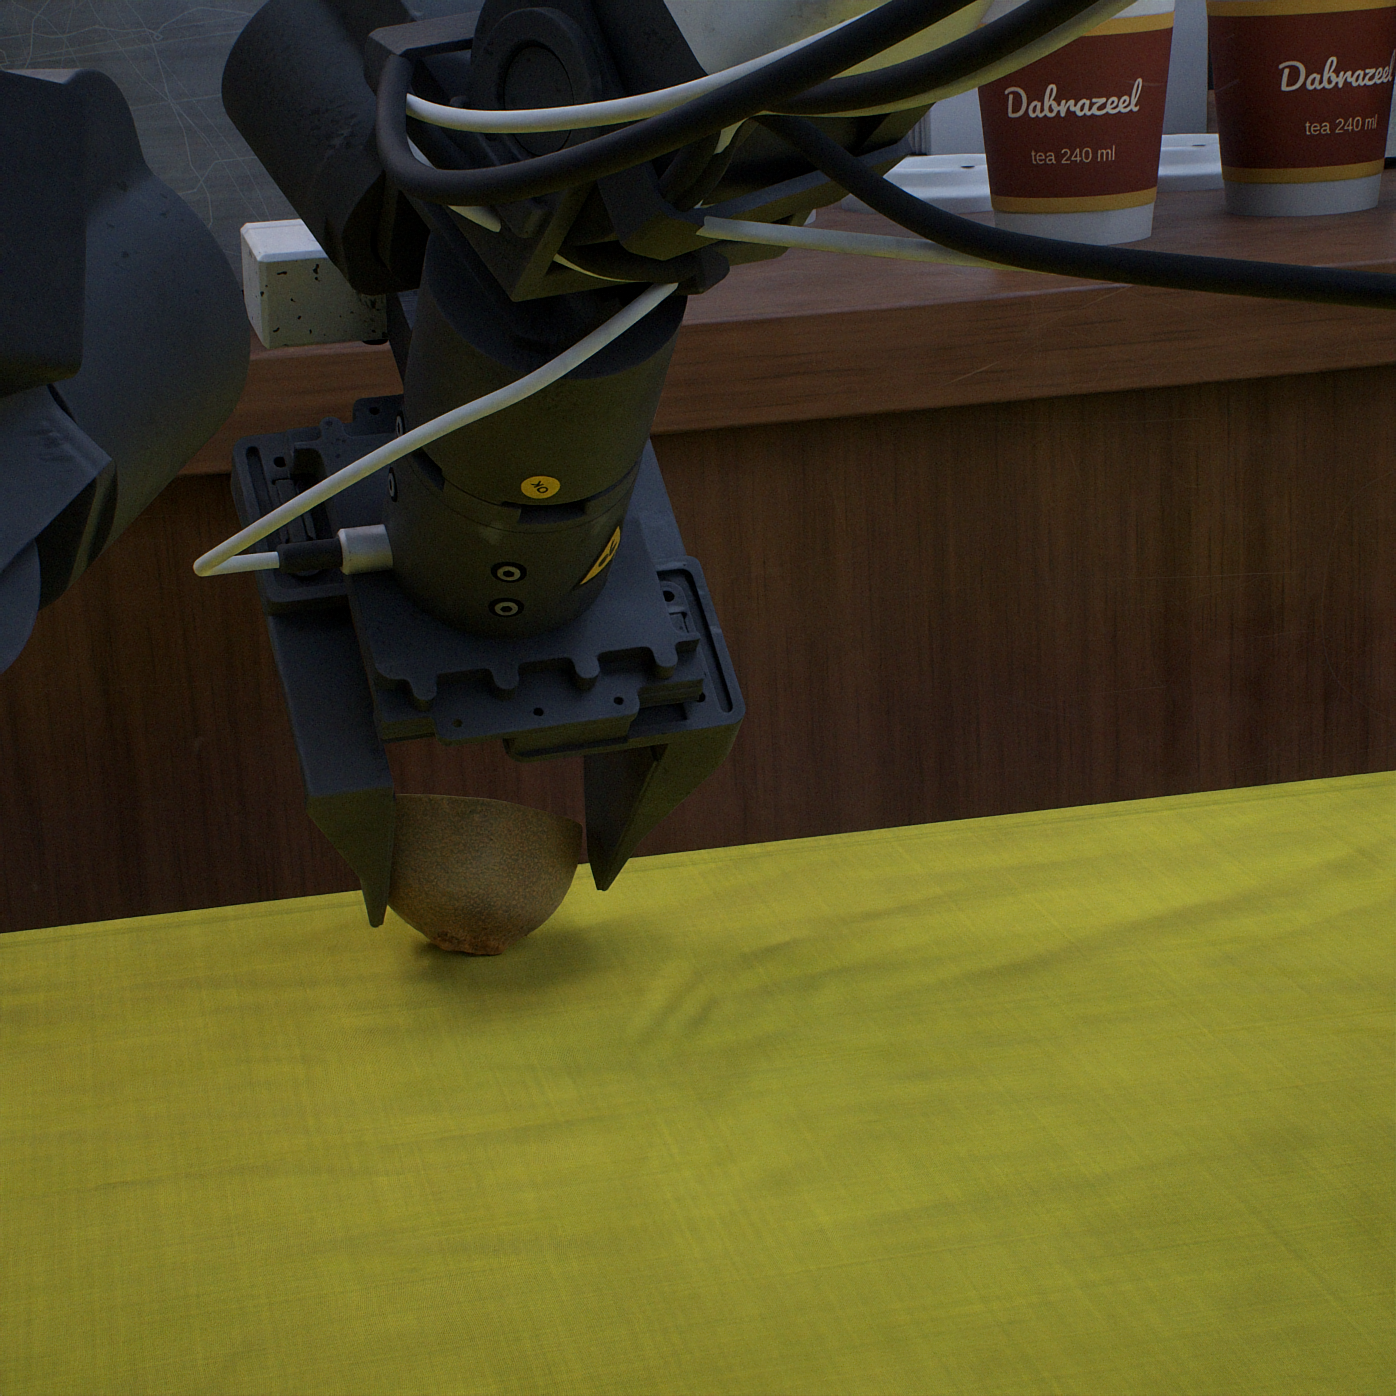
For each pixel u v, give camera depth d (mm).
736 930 790
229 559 691
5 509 398
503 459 642
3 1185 656
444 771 935
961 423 948
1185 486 972
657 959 771
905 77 495
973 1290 583
